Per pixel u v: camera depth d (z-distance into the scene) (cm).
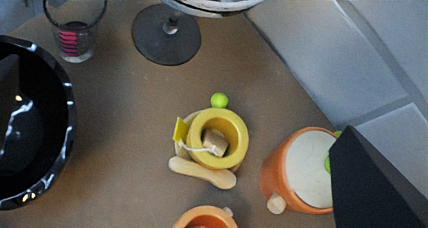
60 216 29.4
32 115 28.9
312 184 29.0
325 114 43.7
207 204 33.9
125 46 35.3
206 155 31.3
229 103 37.4
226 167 31.7
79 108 32.3
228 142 34.1
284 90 40.0
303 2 35.9
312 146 29.8
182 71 36.6
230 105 37.4
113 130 32.8
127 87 34.3
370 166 8.3
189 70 36.9
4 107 6.7
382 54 32.9
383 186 7.8
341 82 38.7
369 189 8.2
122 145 32.8
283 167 29.9
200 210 29.5
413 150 36.5
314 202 29.4
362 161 8.6
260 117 38.2
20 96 28.6
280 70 40.5
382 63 33.3
